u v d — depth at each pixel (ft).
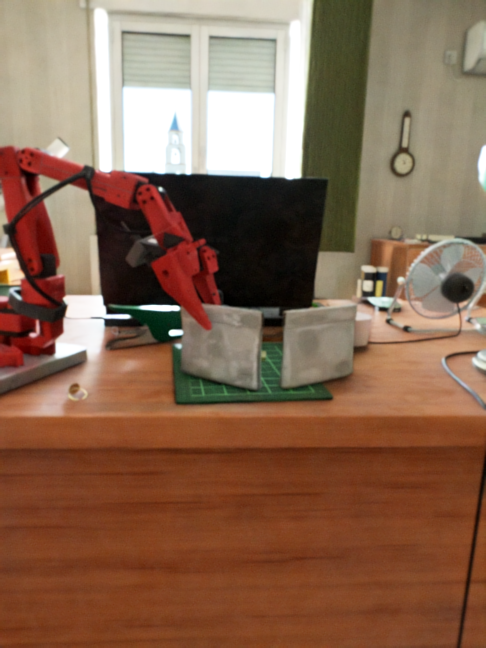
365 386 1.929
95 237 11.249
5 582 1.951
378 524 2.009
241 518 1.959
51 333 1.881
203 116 11.411
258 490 1.937
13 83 10.868
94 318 2.885
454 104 11.608
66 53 10.808
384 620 2.118
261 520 1.968
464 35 11.284
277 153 11.707
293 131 10.774
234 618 2.063
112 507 1.910
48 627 2.011
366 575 2.060
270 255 2.748
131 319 2.810
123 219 2.569
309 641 2.116
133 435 1.597
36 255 1.784
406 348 2.531
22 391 1.774
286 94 11.458
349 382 1.971
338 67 10.102
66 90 10.972
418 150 11.788
